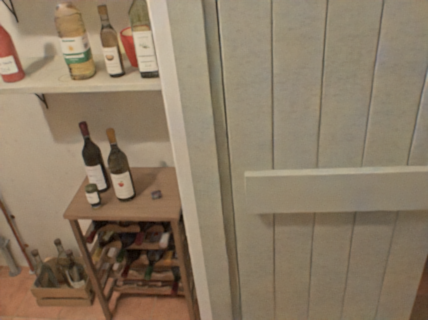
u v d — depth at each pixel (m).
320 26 0.742
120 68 1.293
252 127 0.867
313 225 1.018
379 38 0.749
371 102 0.819
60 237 2.104
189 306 1.799
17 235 2.082
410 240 1.015
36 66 1.461
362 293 1.136
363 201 0.932
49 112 1.686
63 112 1.678
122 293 2.061
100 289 1.821
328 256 1.065
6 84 1.347
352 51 0.764
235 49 0.776
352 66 0.780
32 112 1.696
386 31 0.740
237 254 1.158
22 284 2.164
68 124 1.708
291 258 1.078
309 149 0.888
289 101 0.828
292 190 0.928
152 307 1.979
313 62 0.780
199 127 0.899
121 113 1.649
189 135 0.914
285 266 1.096
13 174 1.900
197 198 1.013
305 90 0.813
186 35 0.788
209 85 0.841
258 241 1.051
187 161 0.996
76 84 1.295
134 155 1.758
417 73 0.779
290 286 1.139
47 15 1.458
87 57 1.286
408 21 0.728
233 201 1.052
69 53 1.265
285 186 0.923
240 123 0.864
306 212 0.987
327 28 0.744
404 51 0.757
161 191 1.625
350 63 0.777
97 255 1.674
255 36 0.760
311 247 1.051
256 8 0.732
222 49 0.778
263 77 0.804
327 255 1.063
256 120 0.857
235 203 0.986
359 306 1.167
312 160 0.903
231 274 1.173
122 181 1.530
